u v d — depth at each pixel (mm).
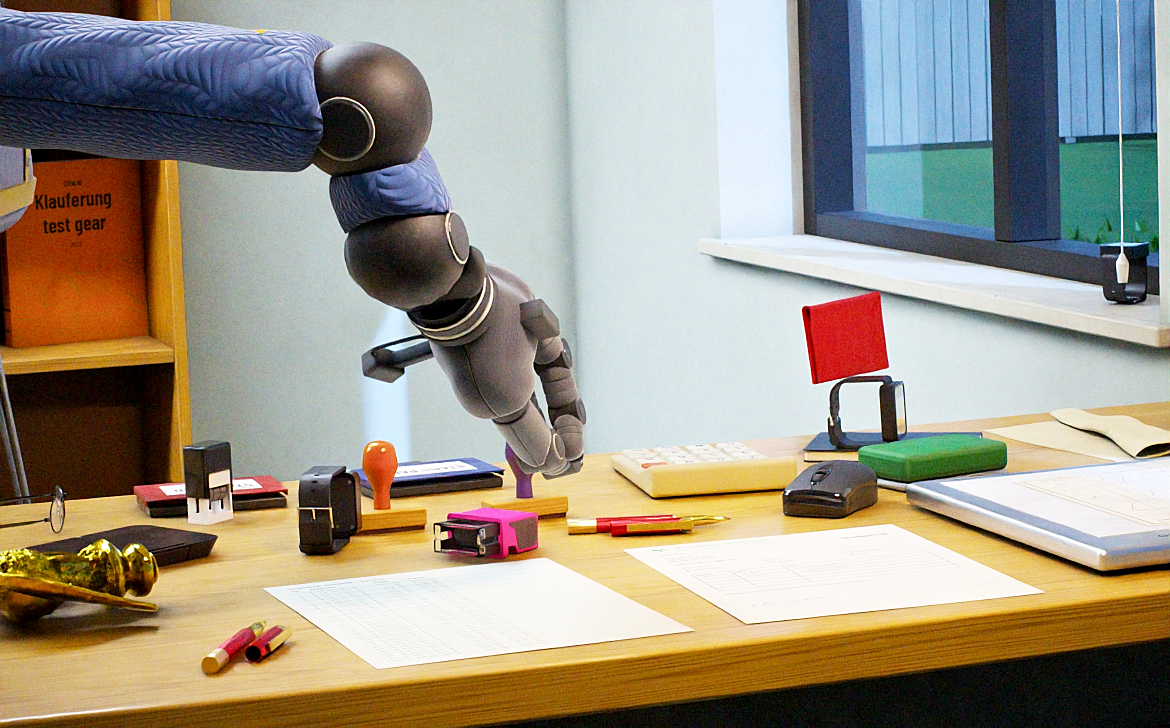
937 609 1906
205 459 2304
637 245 4310
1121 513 2099
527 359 1929
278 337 4458
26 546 2242
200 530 2289
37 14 1856
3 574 1890
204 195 4394
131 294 4253
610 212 4413
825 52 3963
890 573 2026
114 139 1833
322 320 4478
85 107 1820
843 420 3639
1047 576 1996
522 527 2148
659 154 4192
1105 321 2928
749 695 1889
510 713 1792
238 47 1800
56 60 1824
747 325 3921
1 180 2653
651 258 4258
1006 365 3199
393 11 4459
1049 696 1964
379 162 1787
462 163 4524
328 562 2142
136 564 1987
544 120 4560
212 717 1729
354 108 1767
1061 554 2032
